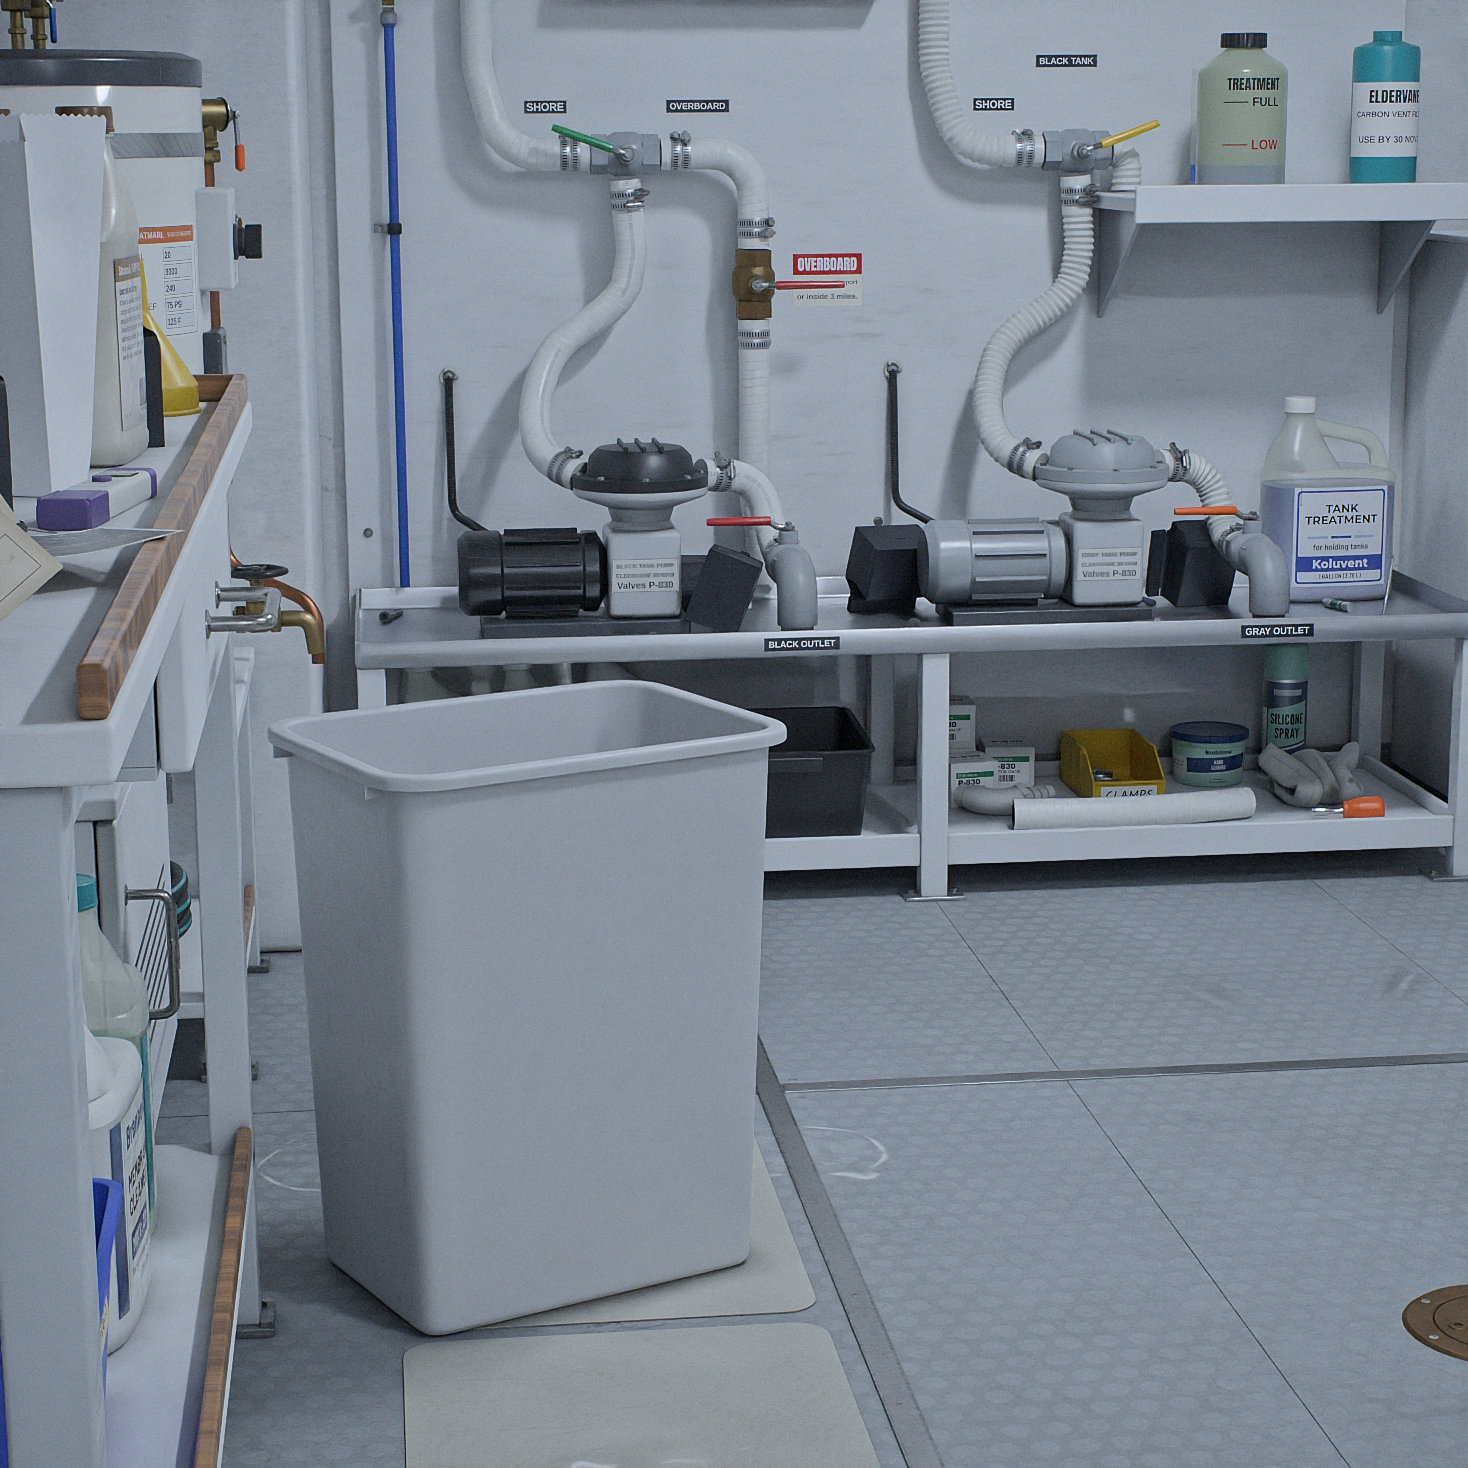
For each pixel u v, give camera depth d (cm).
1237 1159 294.7
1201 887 399.3
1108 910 388.0
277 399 356.4
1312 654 443.7
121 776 166.7
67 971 114.4
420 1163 248.3
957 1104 311.8
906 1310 257.8
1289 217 398.1
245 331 354.3
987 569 401.9
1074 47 419.1
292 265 353.4
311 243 406.0
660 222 417.1
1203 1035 334.7
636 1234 260.4
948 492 429.9
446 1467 227.9
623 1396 240.4
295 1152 298.5
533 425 404.5
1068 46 419.0
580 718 277.2
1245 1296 260.4
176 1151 251.3
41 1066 115.0
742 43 413.4
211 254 319.9
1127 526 402.8
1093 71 420.1
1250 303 429.6
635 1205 259.7
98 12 344.9
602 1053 254.4
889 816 412.8
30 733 111.2
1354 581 422.8
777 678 434.5
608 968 252.9
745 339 413.7
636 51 411.9
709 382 422.5
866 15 414.7
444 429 419.3
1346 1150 297.1
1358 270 430.6
